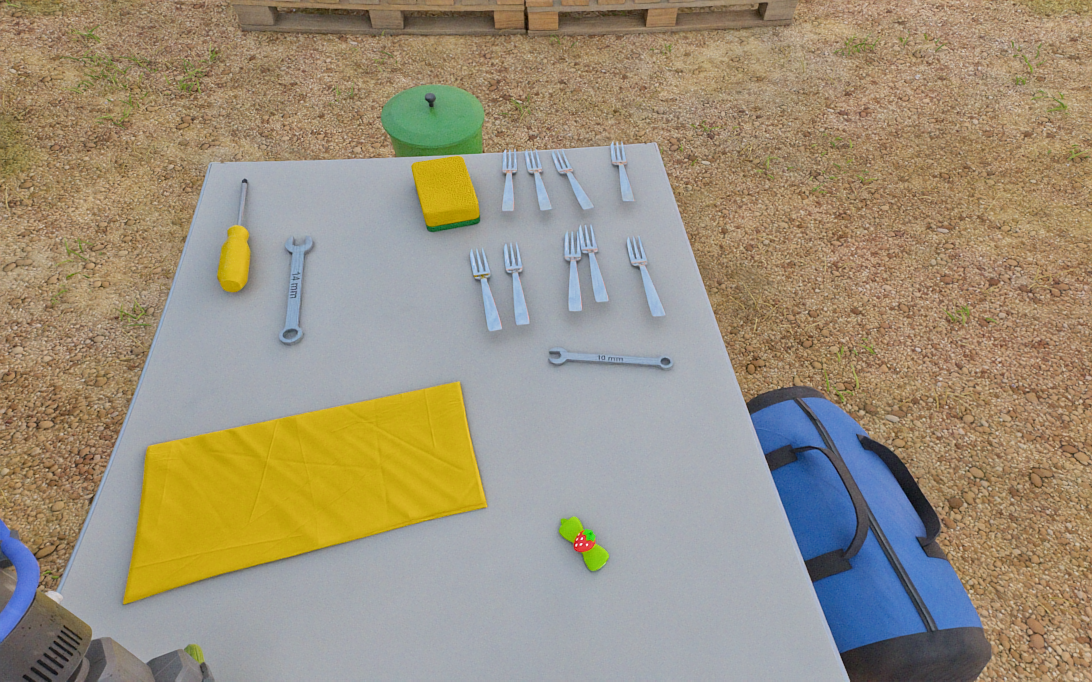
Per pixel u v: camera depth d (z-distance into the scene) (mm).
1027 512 1397
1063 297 1756
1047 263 1829
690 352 718
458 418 656
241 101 2219
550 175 902
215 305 745
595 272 770
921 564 1107
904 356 1632
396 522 589
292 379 686
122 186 1945
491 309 729
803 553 1159
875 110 2262
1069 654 1242
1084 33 2511
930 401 1554
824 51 2486
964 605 1085
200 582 563
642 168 915
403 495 606
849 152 2126
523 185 888
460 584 561
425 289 768
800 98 2308
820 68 2419
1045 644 1249
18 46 2325
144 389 676
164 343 712
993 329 1689
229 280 734
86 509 1362
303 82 2301
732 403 678
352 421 653
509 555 576
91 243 1805
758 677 525
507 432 651
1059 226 1916
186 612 549
